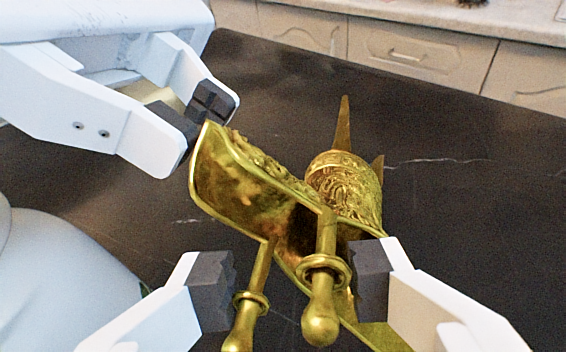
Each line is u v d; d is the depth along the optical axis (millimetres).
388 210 427
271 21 1064
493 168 457
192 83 136
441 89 619
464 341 53
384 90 642
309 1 871
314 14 923
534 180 432
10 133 710
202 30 173
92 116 83
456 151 491
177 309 75
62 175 575
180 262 86
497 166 459
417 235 394
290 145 554
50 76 74
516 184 431
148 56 134
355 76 698
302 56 805
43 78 73
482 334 54
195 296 79
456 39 698
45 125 81
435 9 684
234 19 1196
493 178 444
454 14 652
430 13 678
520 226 385
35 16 76
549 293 326
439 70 769
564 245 361
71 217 494
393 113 582
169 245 432
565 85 613
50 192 544
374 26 814
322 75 720
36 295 204
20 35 74
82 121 83
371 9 761
